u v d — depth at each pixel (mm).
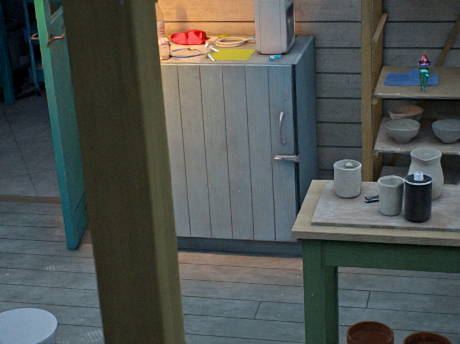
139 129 929
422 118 4407
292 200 4231
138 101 919
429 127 4292
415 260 2759
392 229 2747
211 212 4345
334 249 2804
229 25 4516
